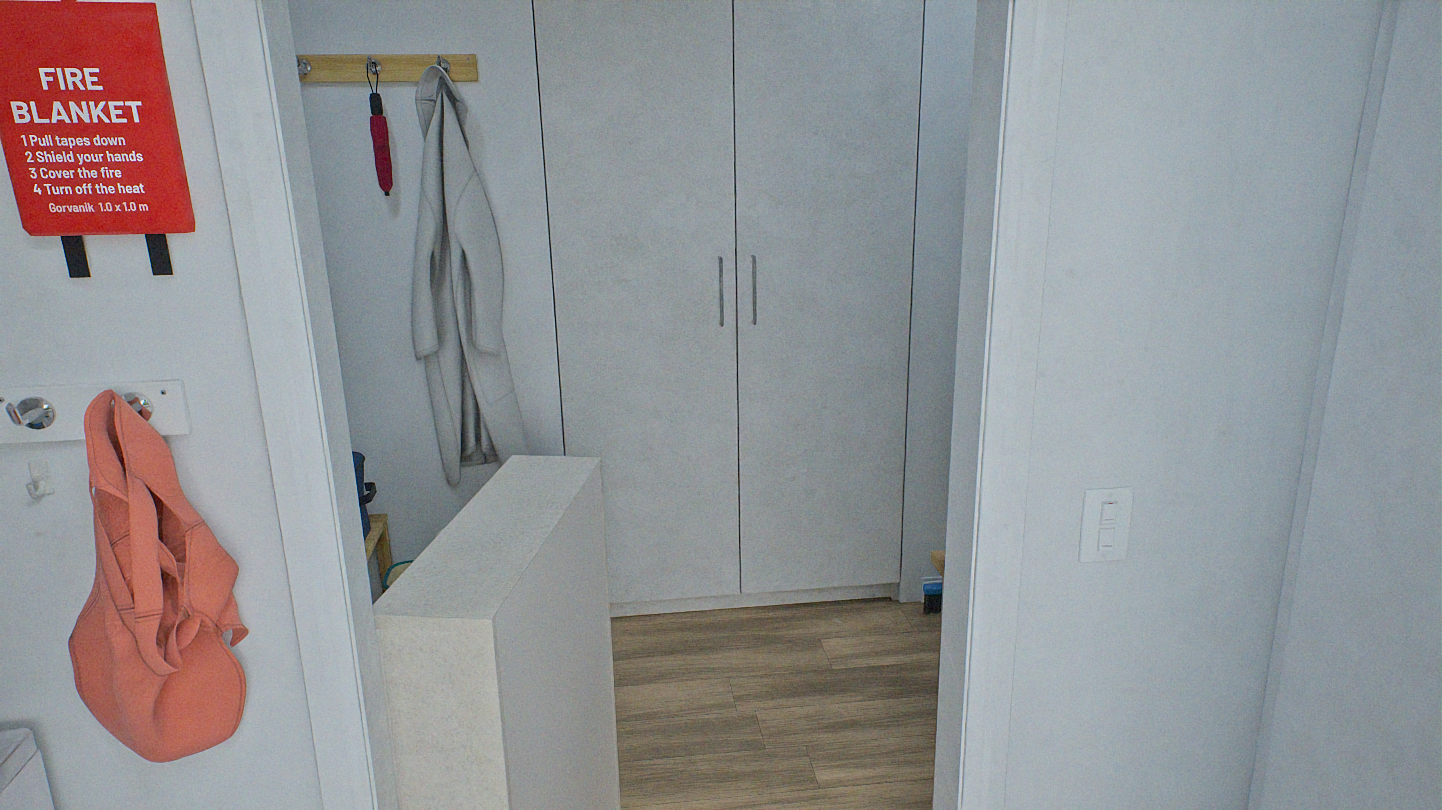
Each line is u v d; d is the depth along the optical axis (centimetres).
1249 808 170.1
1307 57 134.4
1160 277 141.1
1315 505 147.2
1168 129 135.0
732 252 306.5
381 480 314.9
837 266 311.7
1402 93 128.4
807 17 289.1
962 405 151.1
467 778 164.3
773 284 310.9
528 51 283.2
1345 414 140.4
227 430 131.9
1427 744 130.2
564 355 309.7
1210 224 139.6
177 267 125.3
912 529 342.2
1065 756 163.5
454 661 157.8
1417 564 129.8
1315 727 150.2
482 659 157.2
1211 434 149.3
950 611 161.7
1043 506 149.6
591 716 219.4
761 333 315.1
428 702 160.7
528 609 173.2
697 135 295.1
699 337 313.1
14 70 114.1
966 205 145.2
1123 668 159.8
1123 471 149.4
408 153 287.4
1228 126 135.8
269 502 135.4
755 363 317.8
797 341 317.3
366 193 289.3
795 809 250.6
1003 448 144.3
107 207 118.9
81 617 131.4
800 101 295.7
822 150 300.7
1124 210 137.6
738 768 266.0
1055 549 152.0
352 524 144.1
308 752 147.1
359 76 278.6
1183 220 139.0
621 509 327.0
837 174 303.3
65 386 126.5
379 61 278.1
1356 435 138.6
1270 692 162.7
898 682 303.1
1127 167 135.8
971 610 153.3
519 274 301.1
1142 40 131.1
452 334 292.7
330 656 141.3
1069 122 133.1
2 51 113.6
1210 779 168.3
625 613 344.0
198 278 125.9
